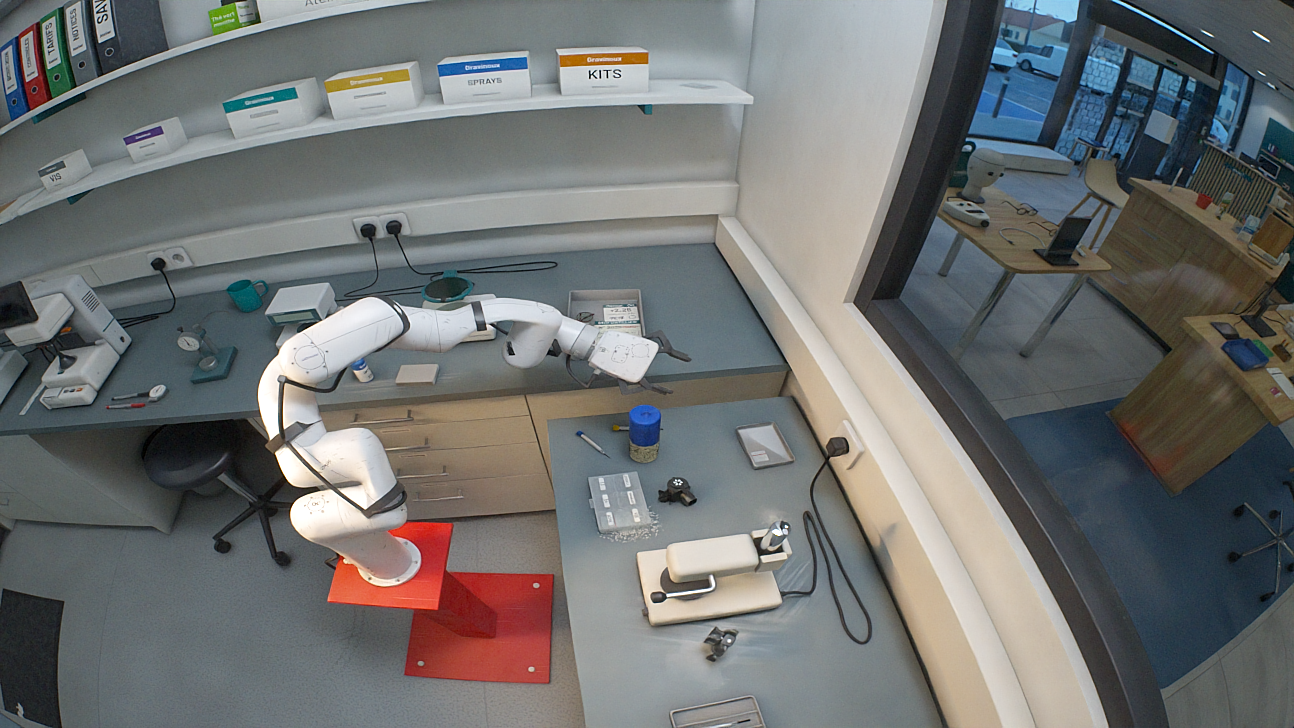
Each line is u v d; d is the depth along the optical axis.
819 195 1.004
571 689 1.368
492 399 1.234
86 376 1.073
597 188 1.412
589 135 1.301
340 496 0.715
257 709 1.209
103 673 1.159
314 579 1.608
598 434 1.201
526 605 1.571
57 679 1.052
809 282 1.128
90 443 1.369
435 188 1.362
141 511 1.556
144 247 1.279
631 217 1.485
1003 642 0.590
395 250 1.508
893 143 0.728
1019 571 0.578
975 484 0.676
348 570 0.944
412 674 1.368
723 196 1.461
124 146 1.022
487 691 1.352
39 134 0.870
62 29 0.538
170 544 1.649
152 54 0.777
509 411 1.281
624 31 1.073
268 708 1.220
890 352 0.891
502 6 0.980
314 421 0.741
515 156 1.322
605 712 0.737
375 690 1.323
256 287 1.489
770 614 0.873
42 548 1.515
